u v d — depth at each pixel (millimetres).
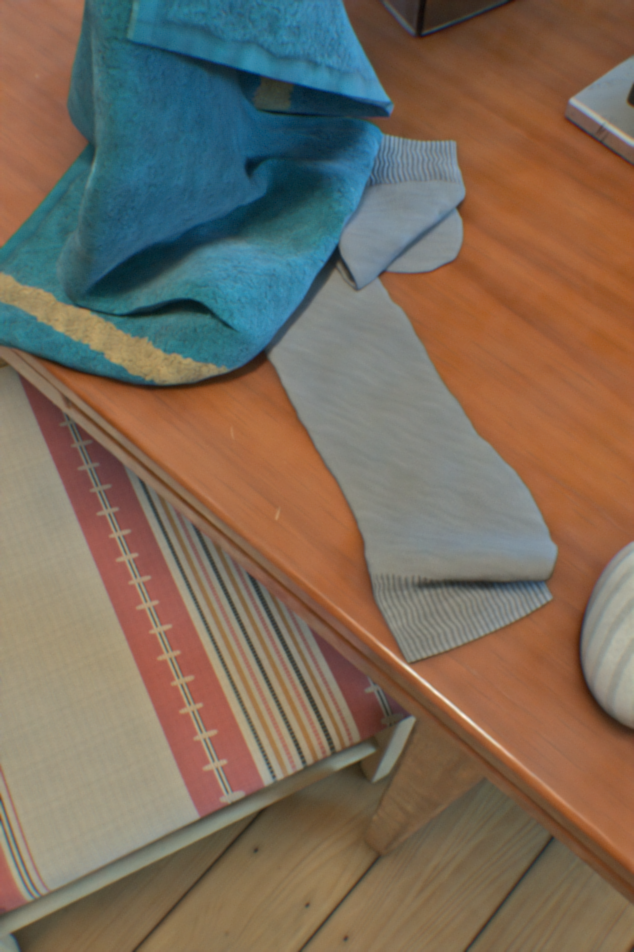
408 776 582
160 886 1011
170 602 644
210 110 377
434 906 1004
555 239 466
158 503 680
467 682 366
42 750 598
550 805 350
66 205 469
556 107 507
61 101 508
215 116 382
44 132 497
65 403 462
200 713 607
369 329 434
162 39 322
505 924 996
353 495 400
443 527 390
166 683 617
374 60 523
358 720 609
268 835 1035
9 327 424
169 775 592
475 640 374
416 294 451
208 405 422
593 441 415
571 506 400
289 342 433
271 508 399
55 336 423
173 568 657
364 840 1026
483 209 475
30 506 675
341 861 1023
